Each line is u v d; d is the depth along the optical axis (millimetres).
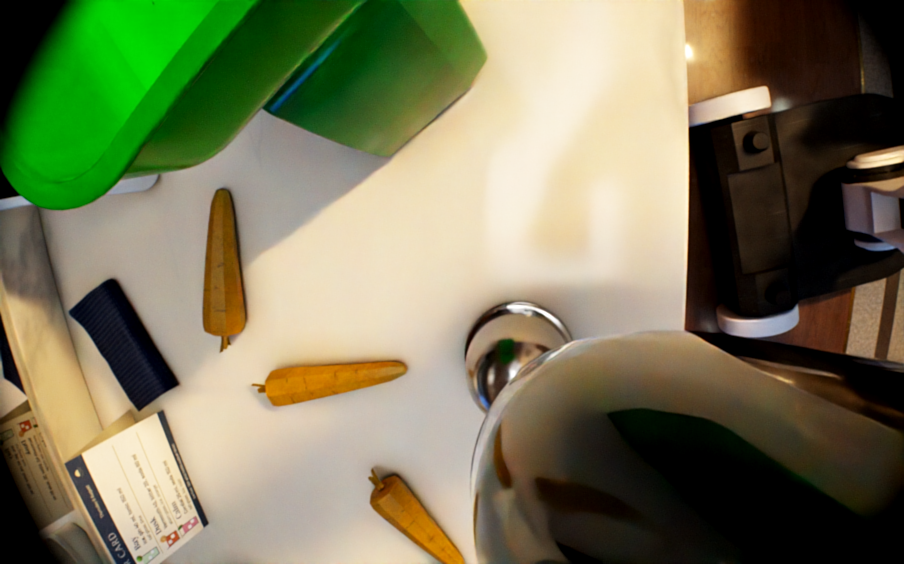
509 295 320
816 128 873
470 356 290
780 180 898
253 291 357
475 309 328
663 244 292
